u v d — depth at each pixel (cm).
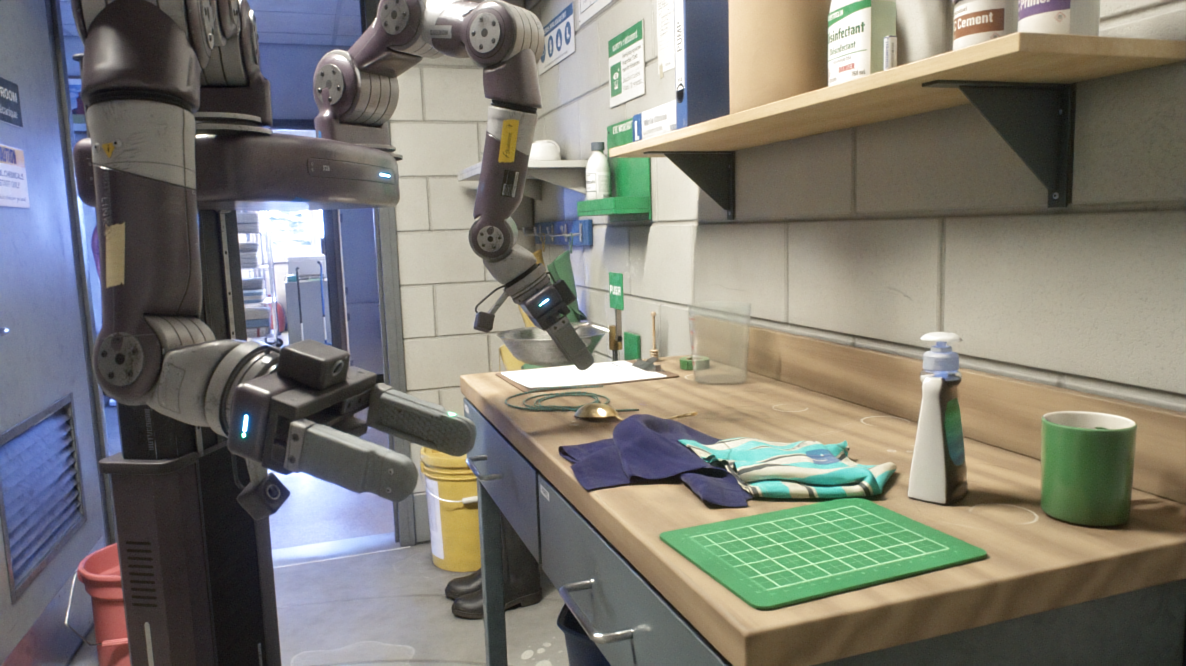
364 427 61.1
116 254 57.2
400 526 317.0
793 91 119.3
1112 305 92.2
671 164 199.0
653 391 149.3
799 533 78.4
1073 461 78.2
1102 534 76.7
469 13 113.5
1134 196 88.8
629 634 84.0
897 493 89.9
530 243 322.6
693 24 140.9
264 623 131.2
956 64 82.2
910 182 121.3
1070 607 74.3
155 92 58.5
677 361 180.9
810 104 106.0
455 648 240.0
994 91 92.8
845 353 135.2
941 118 114.5
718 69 143.6
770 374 158.0
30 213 231.9
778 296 157.8
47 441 234.7
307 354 54.8
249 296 828.9
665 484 95.7
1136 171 88.4
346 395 57.2
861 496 88.4
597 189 229.4
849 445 109.5
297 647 243.7
